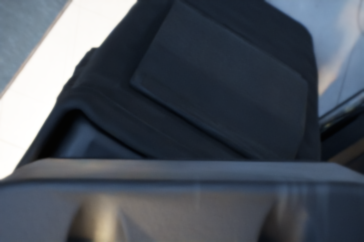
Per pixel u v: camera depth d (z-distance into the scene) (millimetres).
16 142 392
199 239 79
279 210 79
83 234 80
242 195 79
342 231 79
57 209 79
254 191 79
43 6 1333
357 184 79
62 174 83
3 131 390
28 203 79
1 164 397
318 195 79
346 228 79
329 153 307
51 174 83
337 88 359
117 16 361
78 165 93
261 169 93
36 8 1336
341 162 304
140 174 83
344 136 313
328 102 362
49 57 373
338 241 79
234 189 79
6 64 1381
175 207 79
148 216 79
